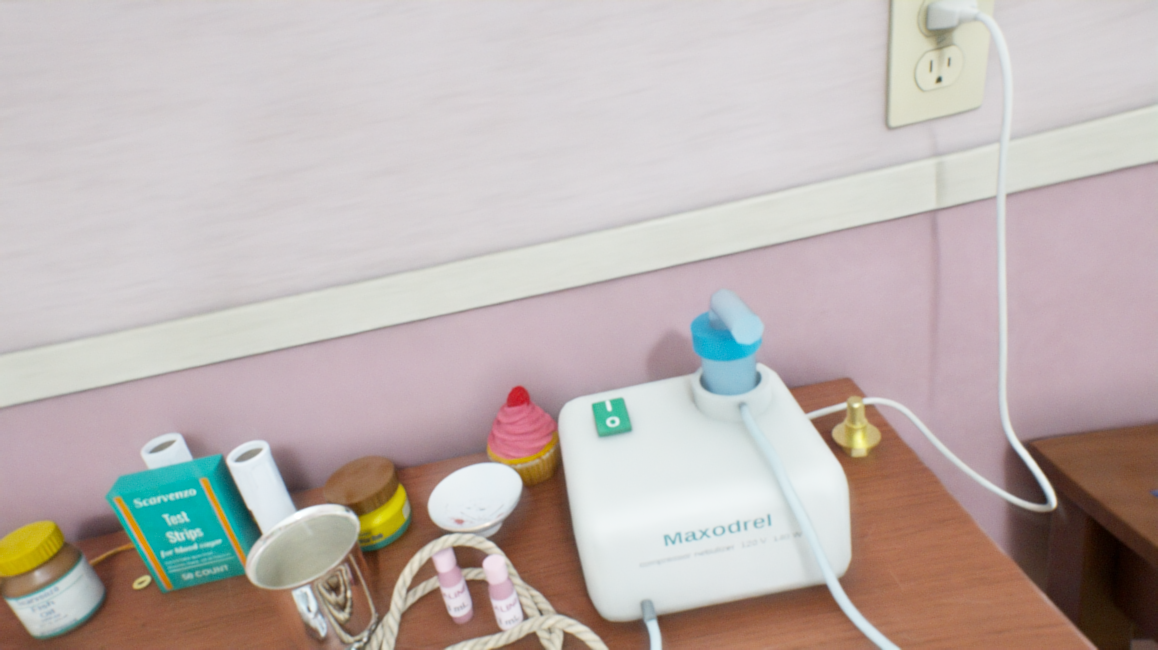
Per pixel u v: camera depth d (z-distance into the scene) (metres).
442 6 0.543
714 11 0.558
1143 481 0.661
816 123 0.600
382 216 0.607
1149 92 0.613
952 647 0.446
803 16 0.565
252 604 0.584
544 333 0.665
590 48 0.562
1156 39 0.596
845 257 0.654
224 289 0.625
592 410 0.550
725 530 0.457
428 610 0.542
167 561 0.602
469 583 0.556
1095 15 0.584
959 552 0.501
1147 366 0.726
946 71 0.584
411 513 0.629
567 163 0.599
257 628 0.562
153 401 0.666
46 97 0.553
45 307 0.621
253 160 0.580
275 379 0.665
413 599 0.548
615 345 0.676
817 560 0.439
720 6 0.557
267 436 0.691
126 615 0.604
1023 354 0.712
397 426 0.697
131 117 0.561
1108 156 0.623
